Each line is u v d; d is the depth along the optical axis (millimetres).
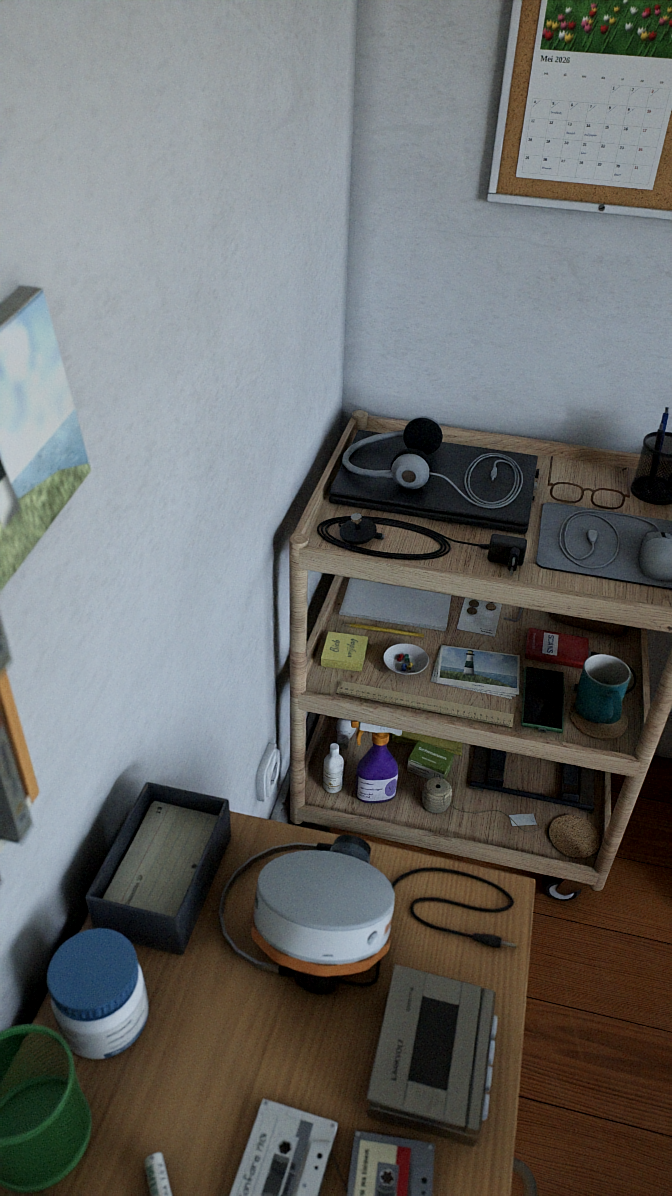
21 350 587
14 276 596
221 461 1085
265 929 784
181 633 1051
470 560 1387
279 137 1087
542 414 1656
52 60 596
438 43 1339
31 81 577
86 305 697
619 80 1303
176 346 887
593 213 1430
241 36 912
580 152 1371
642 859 1857
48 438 635
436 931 861
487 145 1407
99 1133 714
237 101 933
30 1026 681
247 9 916
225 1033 778
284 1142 706
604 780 1835
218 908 872
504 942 847
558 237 1464
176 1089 741
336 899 796
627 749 1509
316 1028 784
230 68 899
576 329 1547
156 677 995
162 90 761
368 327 1634
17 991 789
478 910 879
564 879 1701
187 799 913
